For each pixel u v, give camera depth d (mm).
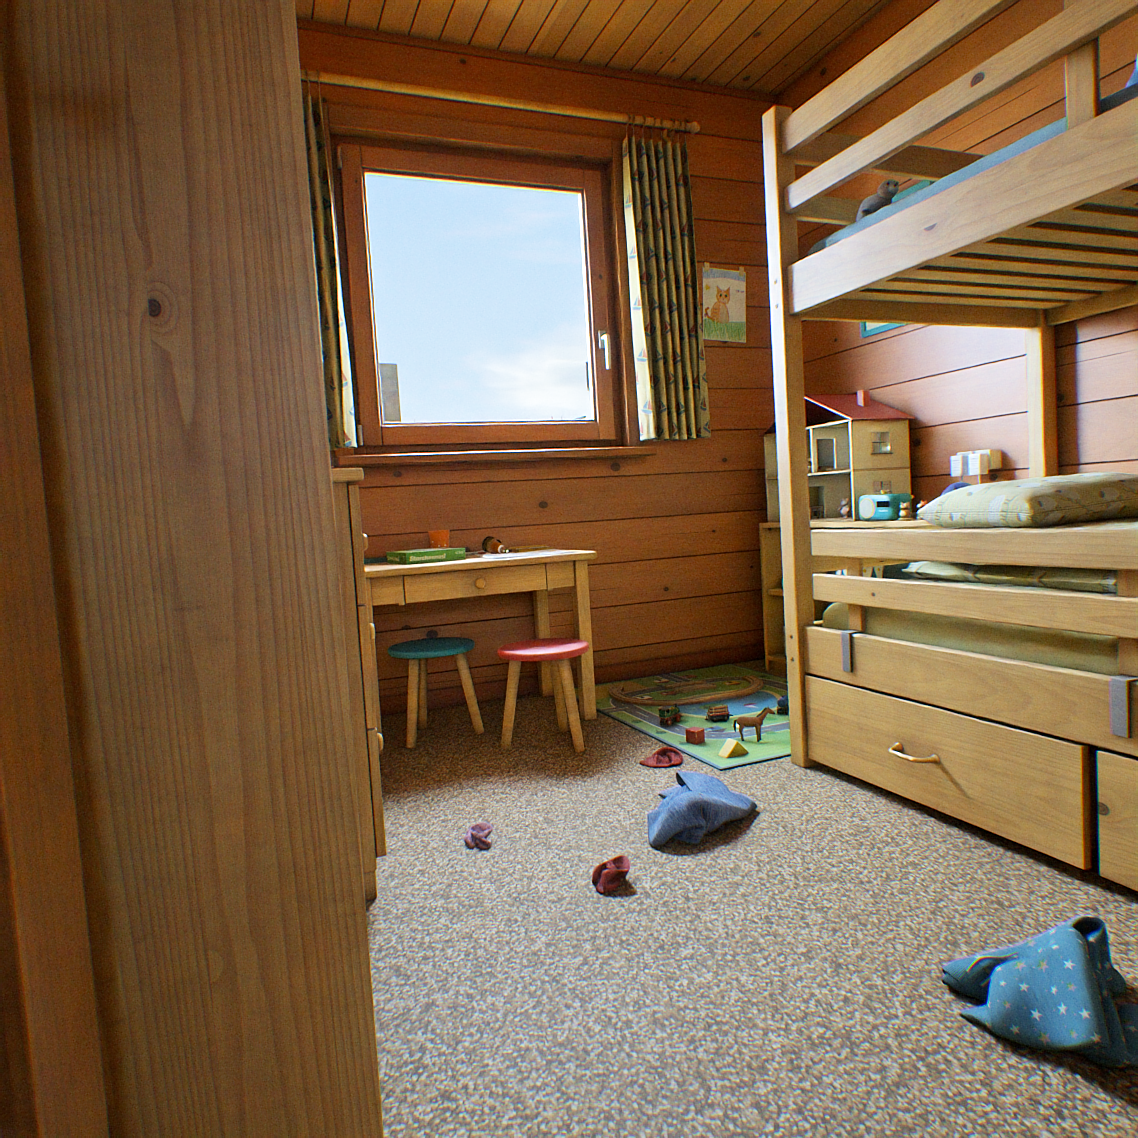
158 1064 588
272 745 610
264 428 600
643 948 1272
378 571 2369
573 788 2022
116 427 564
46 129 543
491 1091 977
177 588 582
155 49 565
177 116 572
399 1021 1124
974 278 1919
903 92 2809
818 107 1840
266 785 609
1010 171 1408
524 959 1261
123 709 572
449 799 1997
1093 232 1627
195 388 582
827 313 2060
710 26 2911
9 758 316
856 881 1448
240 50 586
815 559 2073
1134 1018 969
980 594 1539
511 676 2380
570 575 2636
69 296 551
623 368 3207
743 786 1963
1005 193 1420
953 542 1588
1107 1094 911
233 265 589
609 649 3236
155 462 574
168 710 583
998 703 1518
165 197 571
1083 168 1289
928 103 1557
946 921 1296
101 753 568
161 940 586
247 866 606
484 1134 909
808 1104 925
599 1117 924
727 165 3361
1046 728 1429
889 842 1600
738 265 3399
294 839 618
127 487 568
